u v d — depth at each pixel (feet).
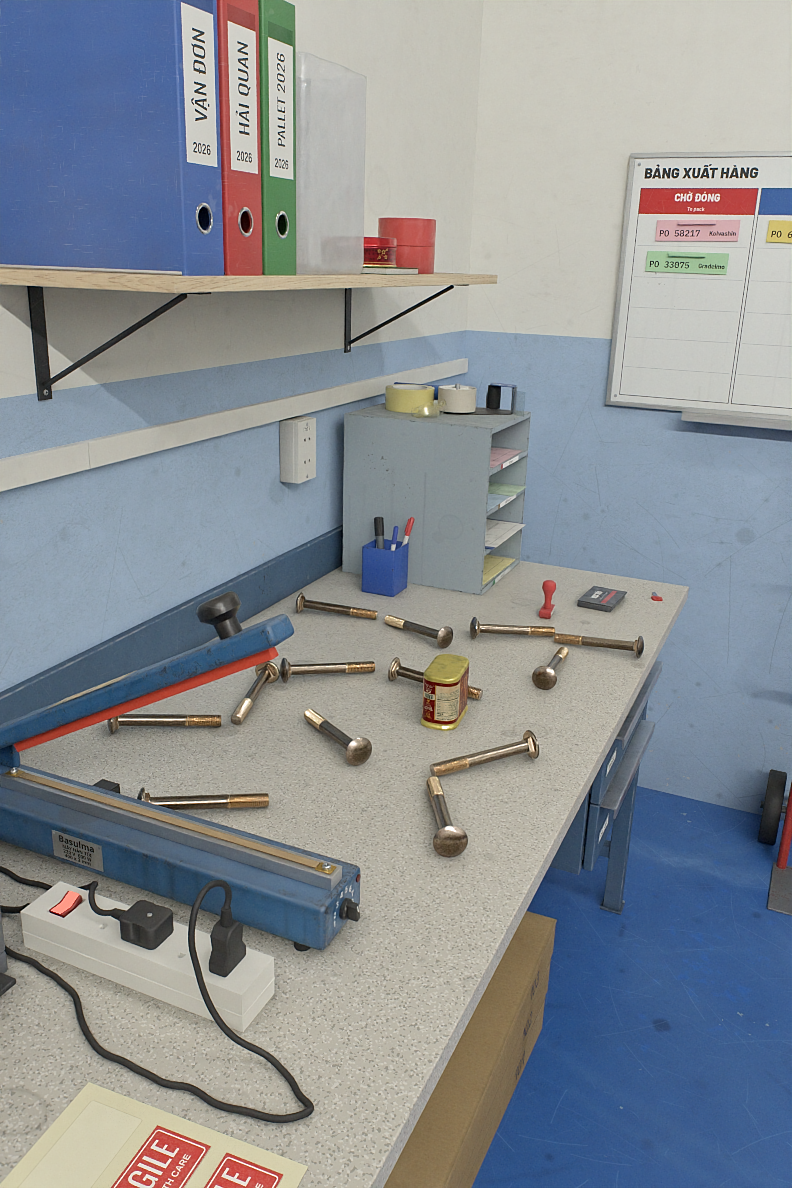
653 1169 5.493
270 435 6.087
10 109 3.656
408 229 5.734
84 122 3.539
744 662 8.747
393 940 3.258
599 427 8.680
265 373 5.918
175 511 5.309
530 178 8.311
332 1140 2.514
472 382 9.053
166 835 3.434
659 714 9.231
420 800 4.106
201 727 4.678
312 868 3.218
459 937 3.282
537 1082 6.052
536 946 6.018
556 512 9.078
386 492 6.720
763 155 7.488
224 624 3.056
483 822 3.959
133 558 5.043
